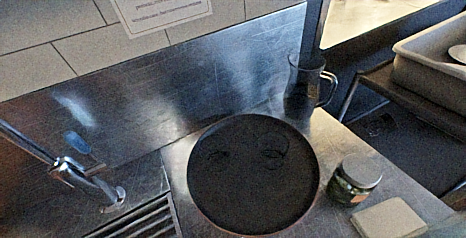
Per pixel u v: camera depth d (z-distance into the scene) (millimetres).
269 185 486
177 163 570
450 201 643
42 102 385
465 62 728
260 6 479
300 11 535
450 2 921
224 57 515
